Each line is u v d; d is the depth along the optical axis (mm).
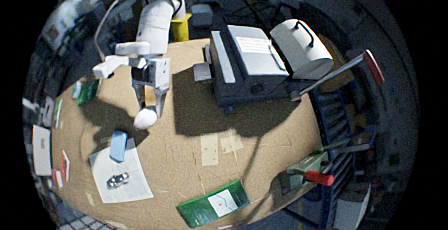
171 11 154
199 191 296
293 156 371
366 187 201
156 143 317
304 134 405
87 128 265
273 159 357
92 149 251
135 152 295
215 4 2174
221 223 269
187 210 259
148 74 195
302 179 262
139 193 256
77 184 162
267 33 1576
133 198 244
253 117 389
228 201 285
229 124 370
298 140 393
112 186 216
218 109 379
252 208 298
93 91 298
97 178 222
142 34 146
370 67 82
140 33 144
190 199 284
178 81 387
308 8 566
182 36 719
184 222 253
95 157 246
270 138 377
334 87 478
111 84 340
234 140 358
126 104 332
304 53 222
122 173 234
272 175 340
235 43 250
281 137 385
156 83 206
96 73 92
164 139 325
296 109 432
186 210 258
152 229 217
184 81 390
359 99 1930
